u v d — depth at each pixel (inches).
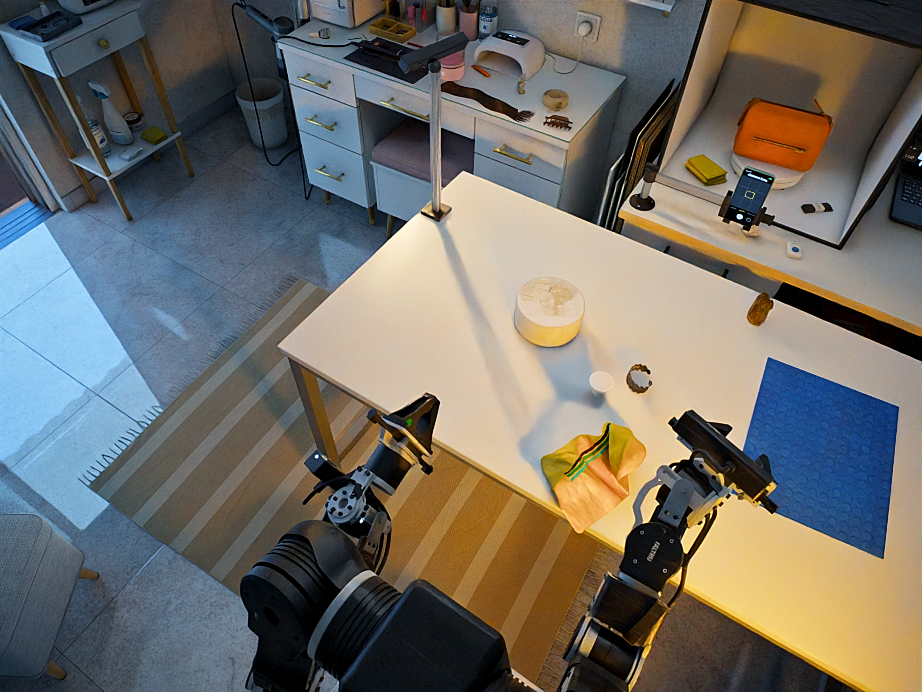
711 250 61.62
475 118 78.71
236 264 101.41
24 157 100.31
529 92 79.41
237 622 67.46
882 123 68.60
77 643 65.64
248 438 81.38
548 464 46.69
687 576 42.23
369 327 55.36
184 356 89.69
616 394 51.40
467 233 63.23
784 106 62.75
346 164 97.87
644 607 28.10
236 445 80.70
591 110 77.08
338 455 70.77
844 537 43.92
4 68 89.98
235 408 84.18
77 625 66.77
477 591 69.85
